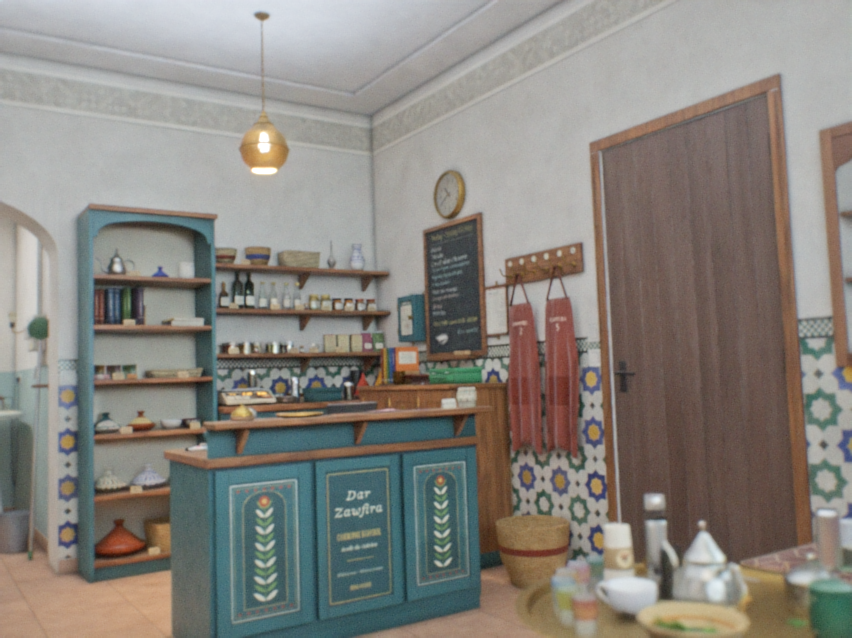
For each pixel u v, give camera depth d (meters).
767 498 3.117
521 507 4.348
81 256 4.544
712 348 3.339
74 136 4.698
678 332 3.489
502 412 4.424
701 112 3.382
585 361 3.955
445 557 3.455
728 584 1.712
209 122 5.154
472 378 4.345
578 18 4.030
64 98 4.682
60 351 4.559
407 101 5.408
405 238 5.405
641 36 3.685
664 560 1.910
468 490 3.543
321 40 4.563
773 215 3.113
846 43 2.877
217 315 5.079
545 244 4.219
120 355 4.725
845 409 2.859
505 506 4.381
